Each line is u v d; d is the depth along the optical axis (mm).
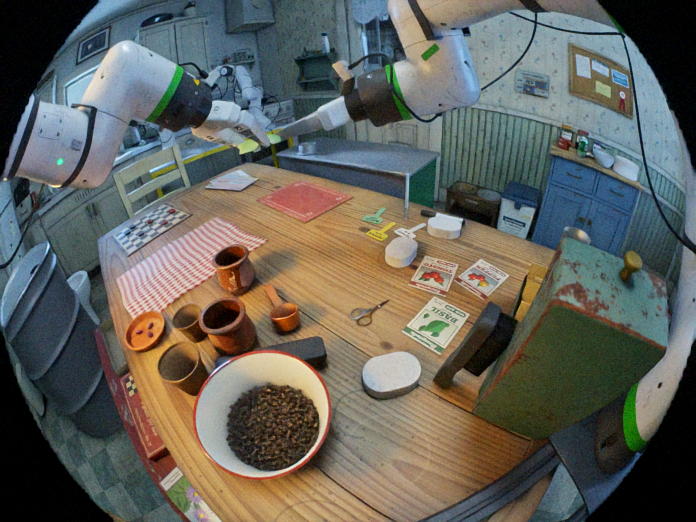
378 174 1458
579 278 128
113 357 767
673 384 82
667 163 837
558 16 943
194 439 330
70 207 1537
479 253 653
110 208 1878
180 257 731
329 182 1072
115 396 638
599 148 1242
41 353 527
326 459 317
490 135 1863
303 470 304
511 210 1680
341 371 435
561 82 1268
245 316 455
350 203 910
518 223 1689
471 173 2141
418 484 276
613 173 1045
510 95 1592
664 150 816
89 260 1818
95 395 795
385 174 1432
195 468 290
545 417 199
